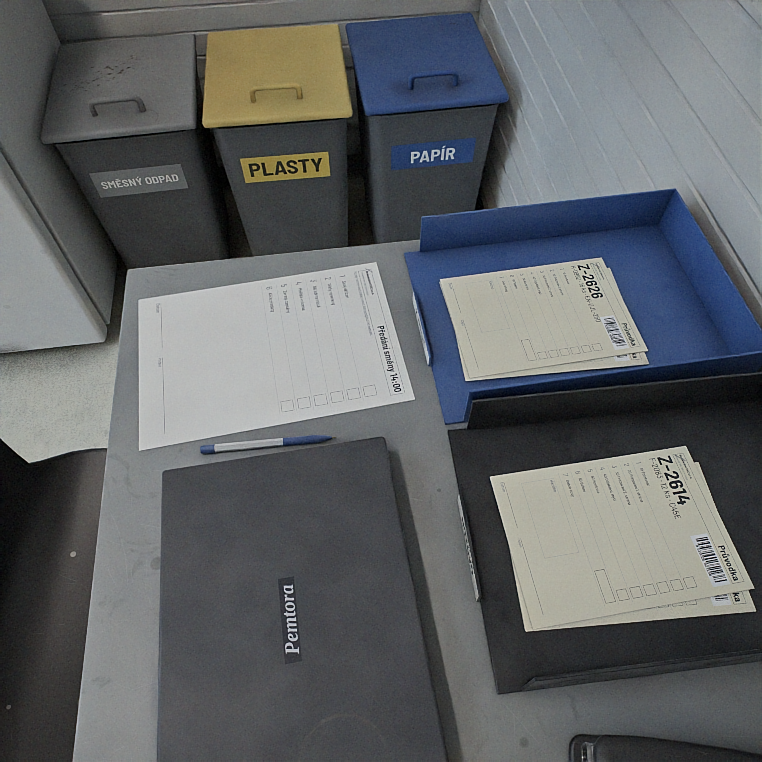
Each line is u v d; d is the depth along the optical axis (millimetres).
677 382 630
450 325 742
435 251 807
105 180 1414
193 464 649
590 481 631
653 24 854
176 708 494
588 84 1069
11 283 1389
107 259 1679
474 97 1364
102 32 1563
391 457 653
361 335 737
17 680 795
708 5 737
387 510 583
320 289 776
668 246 812
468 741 513
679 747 462
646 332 736
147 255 1630
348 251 813
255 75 1409
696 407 680
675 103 825
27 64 1329
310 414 679
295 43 1481
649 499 620
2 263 1339
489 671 542
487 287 769
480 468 641
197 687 503
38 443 1493
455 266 793
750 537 602
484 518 612
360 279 785
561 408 648
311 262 803
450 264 795
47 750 750
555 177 1264
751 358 656
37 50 1388
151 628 561
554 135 1243
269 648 518
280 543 566
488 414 641
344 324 746
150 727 519
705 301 752
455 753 509
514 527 605
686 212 767
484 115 1411
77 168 1377
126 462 650
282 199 1535
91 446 1488
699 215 802
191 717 491
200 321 749
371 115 1358
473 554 579
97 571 589
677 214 786
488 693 532
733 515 614
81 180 1407
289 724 488
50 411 1540
